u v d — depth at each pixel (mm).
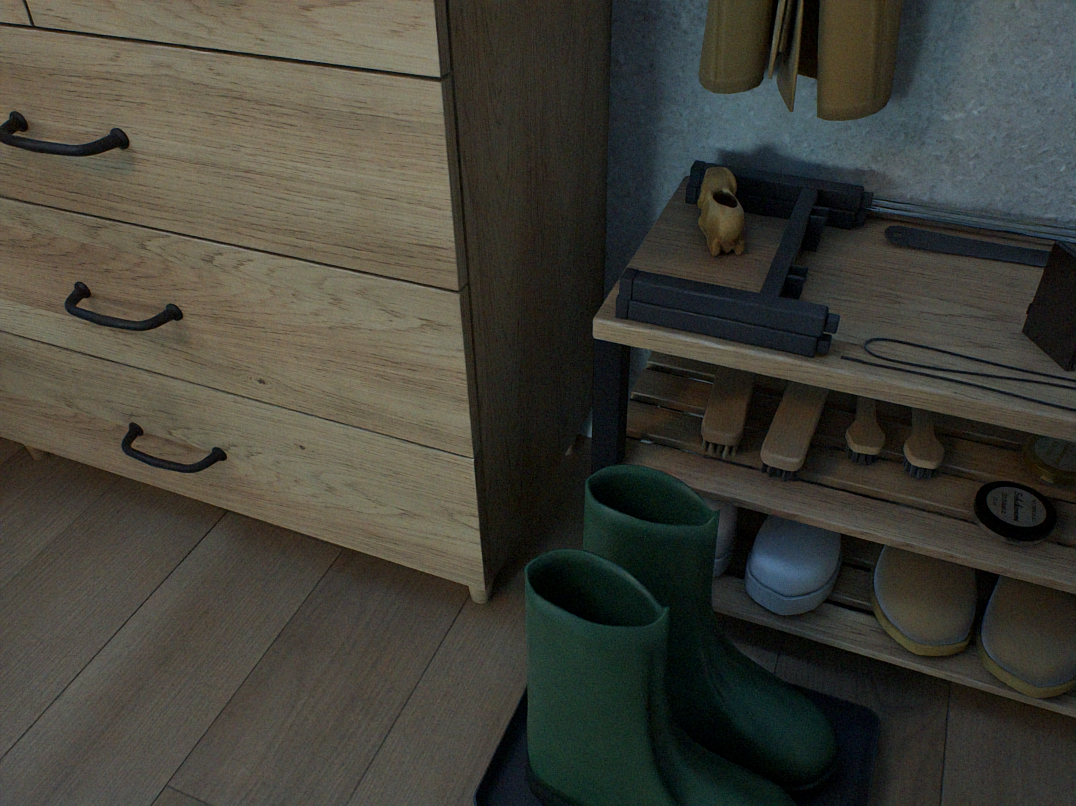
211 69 778
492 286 884
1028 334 835
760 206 1019
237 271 914
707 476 982
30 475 1381
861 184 1038
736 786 881
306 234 849
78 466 1394
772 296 817
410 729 1042
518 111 848
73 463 1400
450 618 1161
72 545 1269
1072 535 906
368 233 819
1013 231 966
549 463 1198
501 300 914
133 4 769
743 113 1041
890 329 851
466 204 789
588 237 1135
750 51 901
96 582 1217
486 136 796
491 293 886
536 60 860
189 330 999
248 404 1037
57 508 1325
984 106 941
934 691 1065
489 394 941
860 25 842
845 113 908
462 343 855
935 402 787
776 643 1122
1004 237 975
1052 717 1035
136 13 773
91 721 1056
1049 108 919
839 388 815
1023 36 891
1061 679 943
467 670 1101
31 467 1394
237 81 775
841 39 855
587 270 1163
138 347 1053
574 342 1180
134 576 1224
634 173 1138
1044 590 991
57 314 1077
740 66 912
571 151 1007
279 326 939
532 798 972
